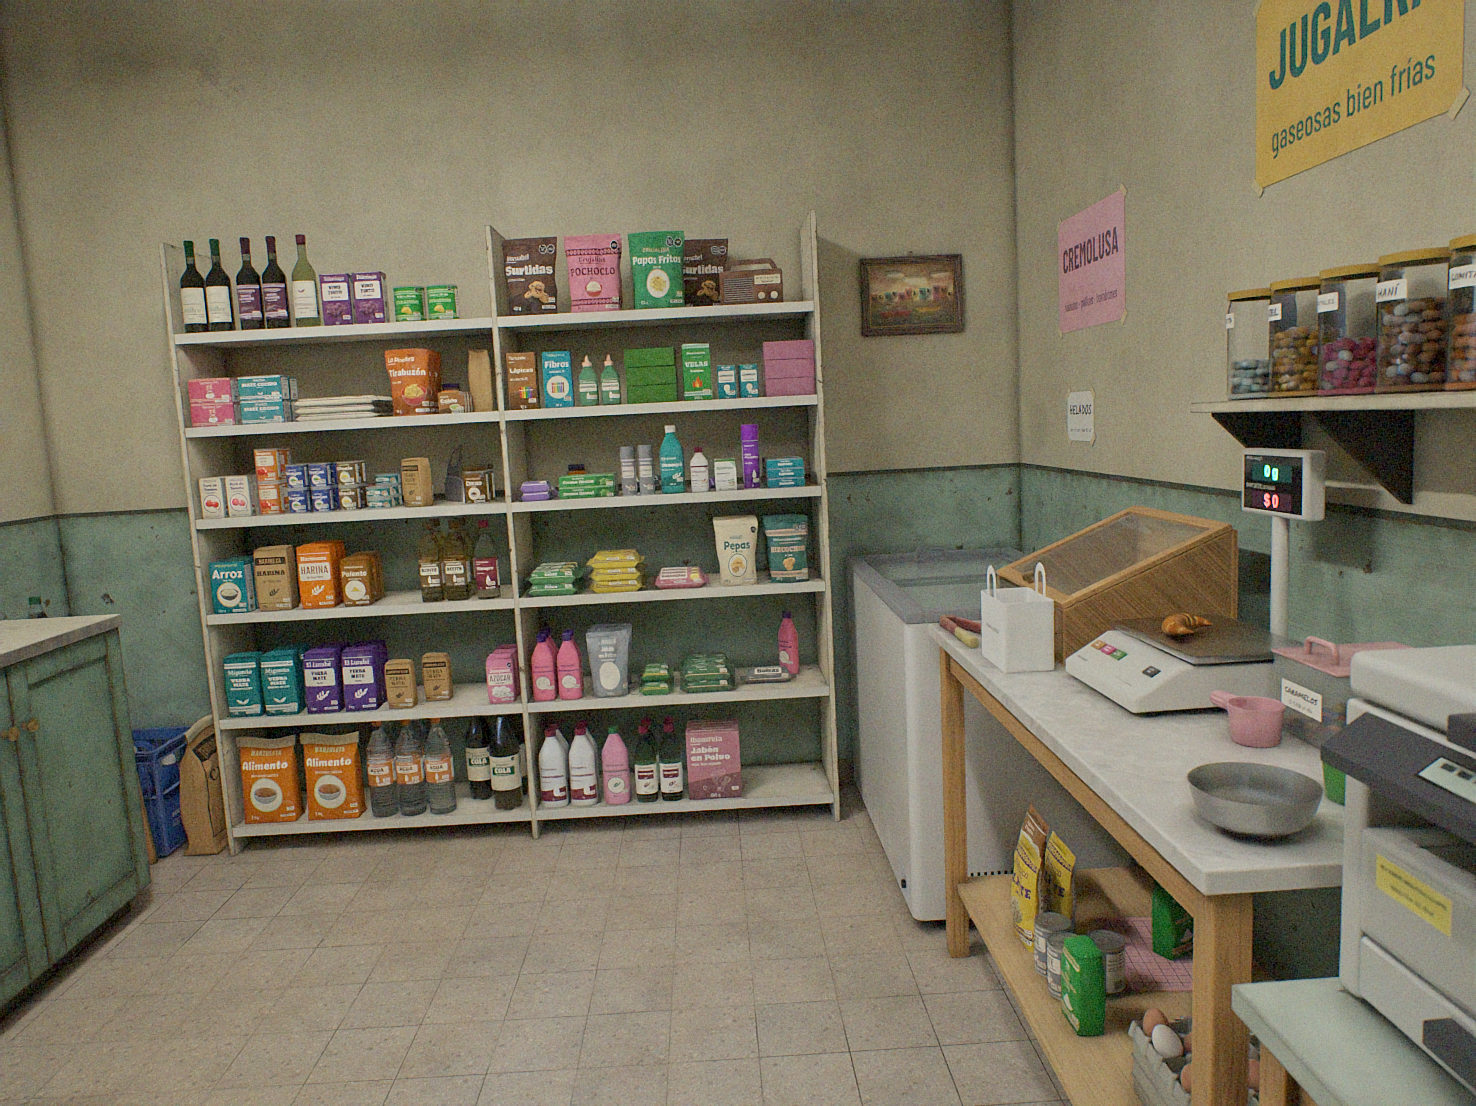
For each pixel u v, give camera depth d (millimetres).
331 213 3490
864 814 3500
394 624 3672
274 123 3449
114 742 2908
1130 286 2636
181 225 3483
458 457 3604
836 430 3623
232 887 3172
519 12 3424
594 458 3616
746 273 3318
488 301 3540
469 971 2606
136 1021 2447
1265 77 1960
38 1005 2537
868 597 3147
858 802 3611
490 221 3506
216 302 3204
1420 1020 919
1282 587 1795
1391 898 952
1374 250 1676
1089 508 3005
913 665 2578
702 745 3424
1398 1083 904
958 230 3547
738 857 3208
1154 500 2563
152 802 3407
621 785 3433
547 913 2900
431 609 3326
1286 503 1743
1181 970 2081
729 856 3219
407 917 2918
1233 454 2166
